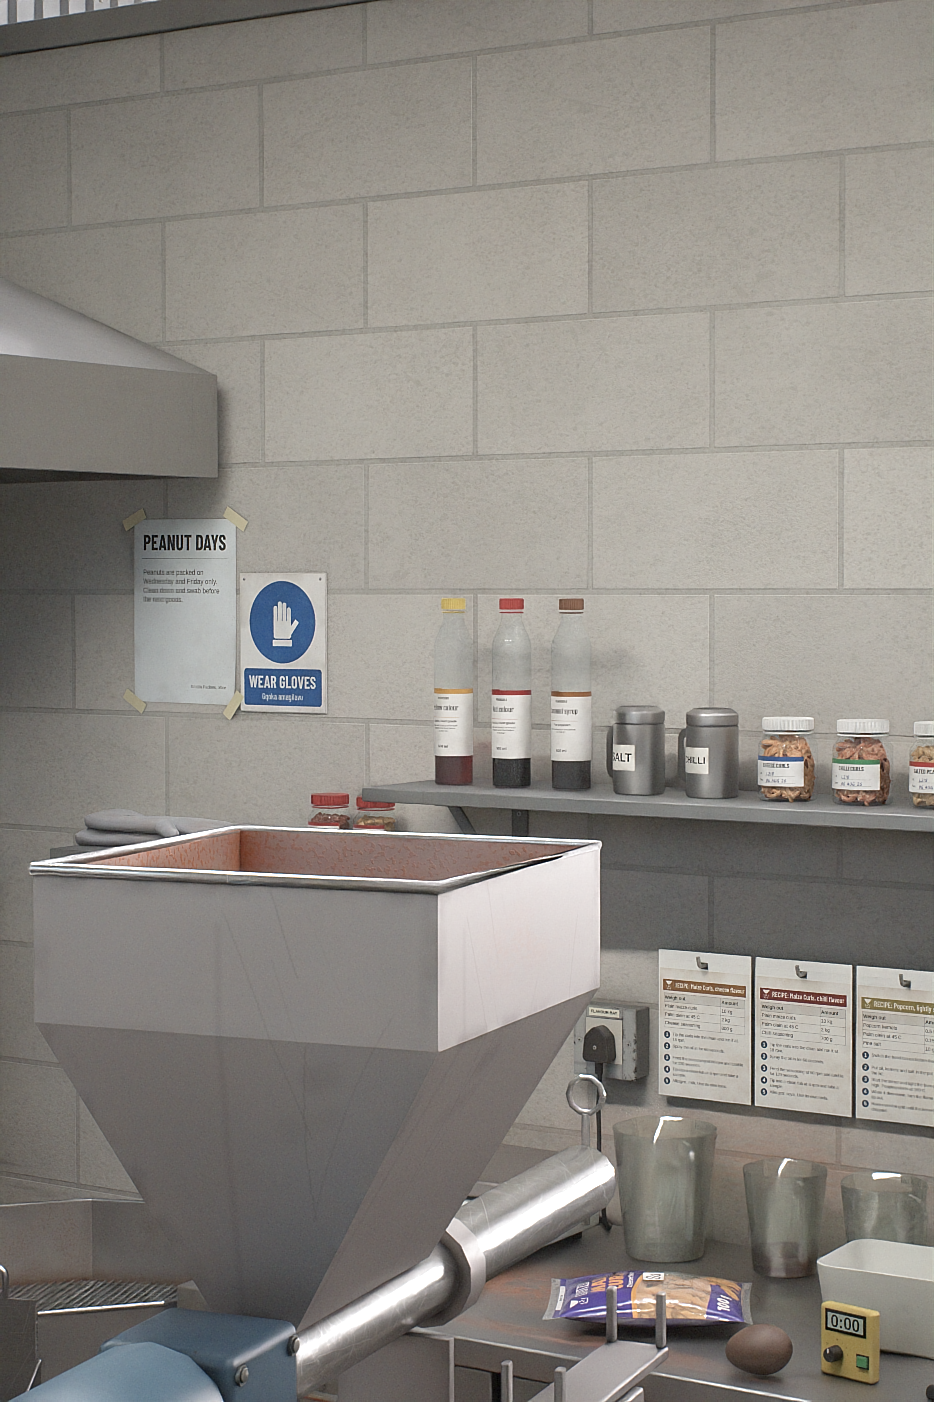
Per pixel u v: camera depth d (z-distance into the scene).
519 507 3.932
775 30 3.673
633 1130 3.749
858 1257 3.357
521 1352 3.242
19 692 4.494
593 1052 3.815
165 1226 1.545
